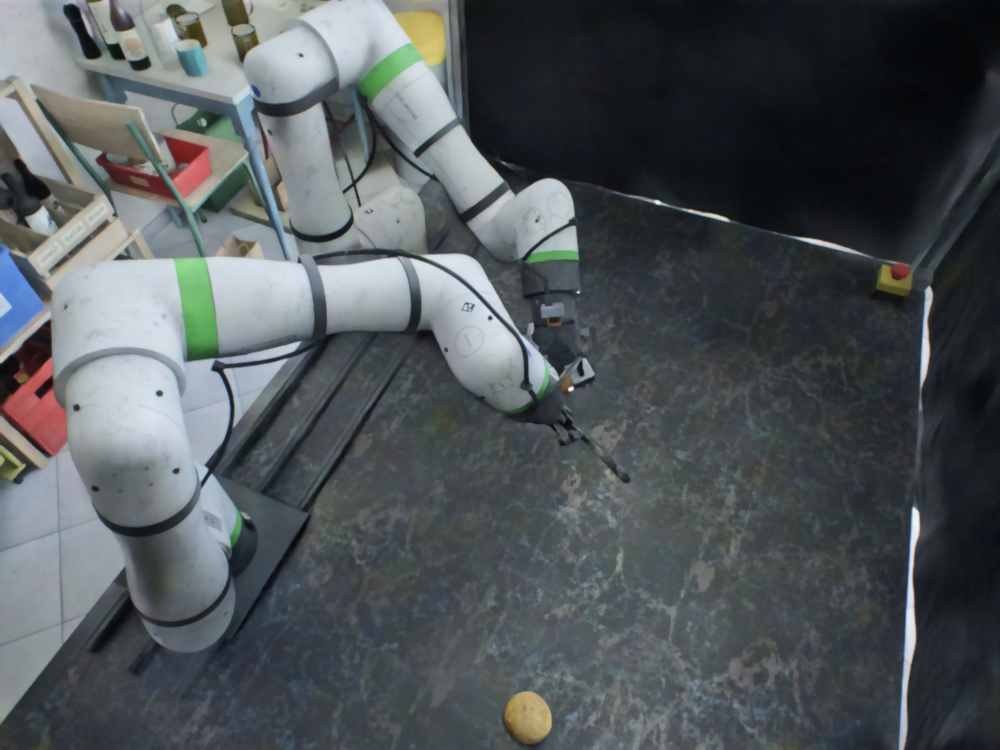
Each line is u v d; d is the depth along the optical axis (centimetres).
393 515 128.6
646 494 130.9
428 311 90.4
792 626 115.5
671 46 152.6
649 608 117.5
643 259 171.0
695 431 139.6
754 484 132.0
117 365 66.5
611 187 187.4
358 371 149.8
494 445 137.9
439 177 121.6
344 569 122.2
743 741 104.9
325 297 83.3
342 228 126.5
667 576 121.0
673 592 119.2
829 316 158.7
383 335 156.2
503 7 161.4
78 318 68.9
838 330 156.1
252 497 128.3
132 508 67.5
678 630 115.2
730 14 142.4
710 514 128.3
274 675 111.3
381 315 88.0
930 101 140.1
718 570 121.6
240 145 247.9
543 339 114.3
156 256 278.1
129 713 108.0
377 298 86.8
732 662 112.0
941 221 156.2
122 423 62.3
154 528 71.0
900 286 157.0
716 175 172.1
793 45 142.4
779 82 149.1
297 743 105.3
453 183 120.2
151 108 264.8
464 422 141.4
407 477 133.6
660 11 147.5
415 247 147.8
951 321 144.8
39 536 203.4
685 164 172.7
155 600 83.0
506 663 112.2
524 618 116.7
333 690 109.9
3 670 180.2
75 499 210.8
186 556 79.6
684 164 172.8
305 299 82.2
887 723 106.3
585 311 160.3
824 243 279.9
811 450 136.6
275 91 103.6
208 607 88.6
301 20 105.7
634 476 133.3
